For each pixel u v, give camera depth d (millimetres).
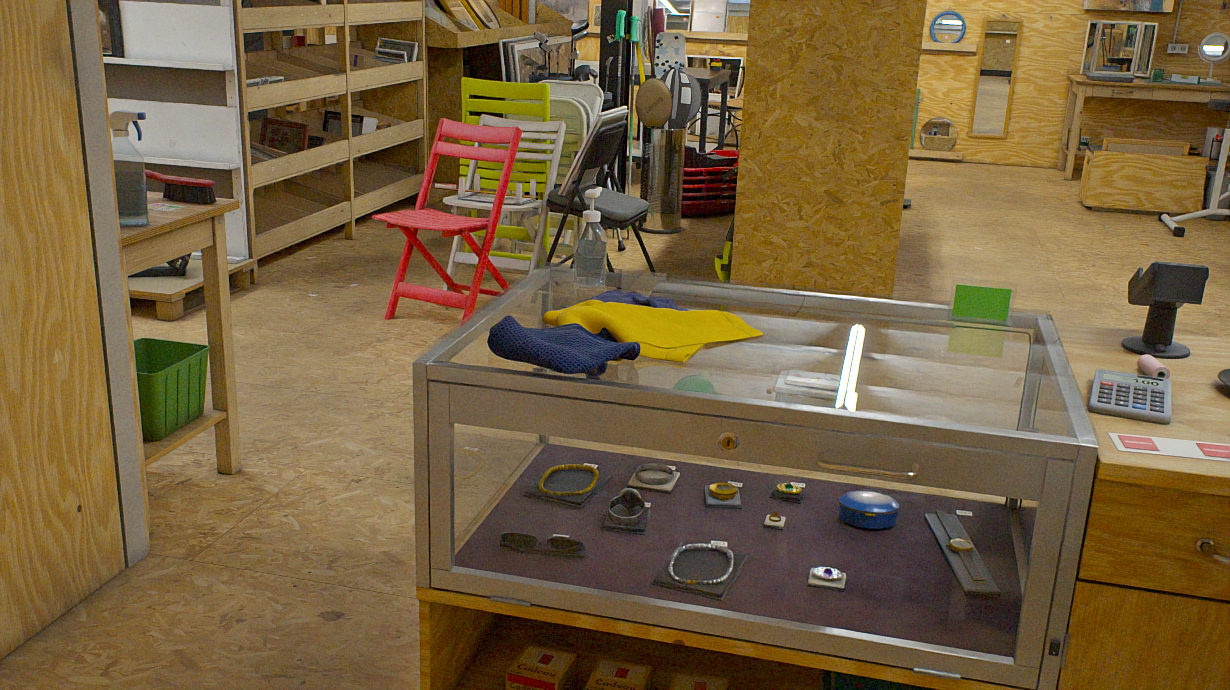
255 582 2818
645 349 1650
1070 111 9392
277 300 5131
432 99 7657
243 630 2616
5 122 2315
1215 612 1441
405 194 6900
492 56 8625
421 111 7026
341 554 2964
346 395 4045
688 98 6574
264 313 4938
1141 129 9376
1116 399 1571
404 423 3819
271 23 5271
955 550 1864
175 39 5053
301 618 2672
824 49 4342
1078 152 9151
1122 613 1470
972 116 9647
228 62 5021
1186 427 1523
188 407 3207
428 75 7616
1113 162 7753
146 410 3070
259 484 3340
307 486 3338
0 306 2356
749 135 4504
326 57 6461
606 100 6471
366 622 2665
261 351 4462
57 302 2515
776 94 4433
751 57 4417
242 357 4388
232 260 5215
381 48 6783
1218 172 7216
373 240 6297
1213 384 1693
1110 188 7805
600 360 1574
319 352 4476
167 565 2882
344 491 3315
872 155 4410
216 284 3219
